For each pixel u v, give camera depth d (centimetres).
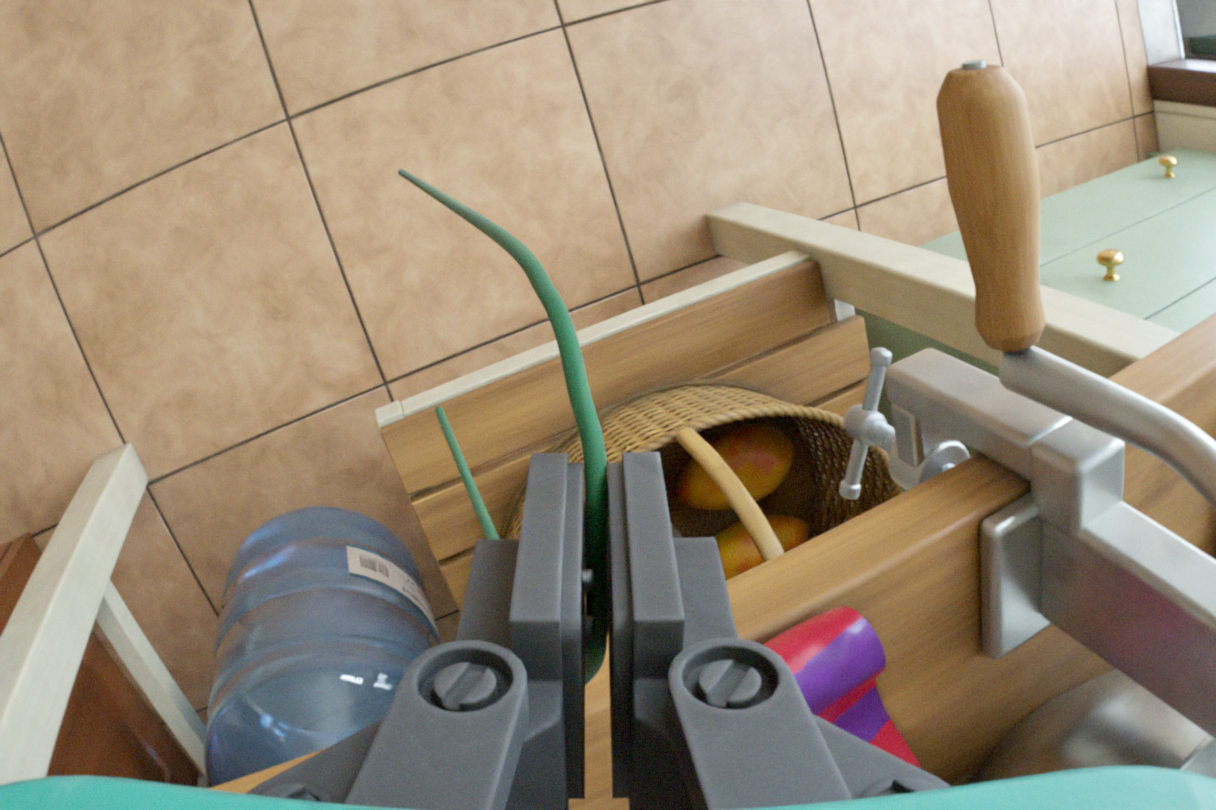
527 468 80.3
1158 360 31.5
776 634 25.9
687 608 9.8
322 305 95.5
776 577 27.7
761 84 102.8
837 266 79.7
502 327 103.2
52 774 71.6
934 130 112.6
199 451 96.1
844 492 41.1
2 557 85.8
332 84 87.5
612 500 10.7
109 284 86.4
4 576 79.9
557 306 12.7
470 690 7.8
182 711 79.4
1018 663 31.1
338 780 7.2
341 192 92.0
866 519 28.9
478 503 23.0
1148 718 25.0
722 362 83.0
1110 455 24.4
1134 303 75.8
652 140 101.1
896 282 70.8
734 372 83.8
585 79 96.1
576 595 8.9
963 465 29.9
